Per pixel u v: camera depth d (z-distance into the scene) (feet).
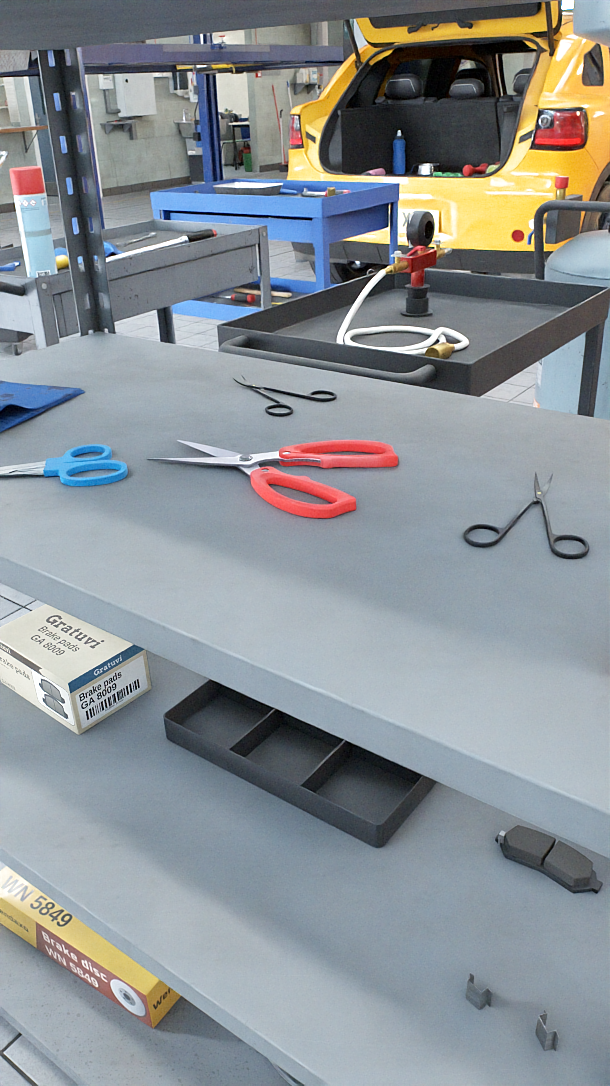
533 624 1.706
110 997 3.694
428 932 2.520
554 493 2.234
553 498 2.208
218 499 2.289
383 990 2.362
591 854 2.746
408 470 2.405
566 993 2.327
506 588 1.830
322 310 5.242
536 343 4.268
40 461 2.584
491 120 15.627
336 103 15.644
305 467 2.455
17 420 2.885
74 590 1.921
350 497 2.186
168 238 7.796
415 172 16.403
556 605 1.763
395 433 2.662
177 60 21.596
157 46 20.989
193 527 2.149
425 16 15.003
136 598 1.858
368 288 4.677
